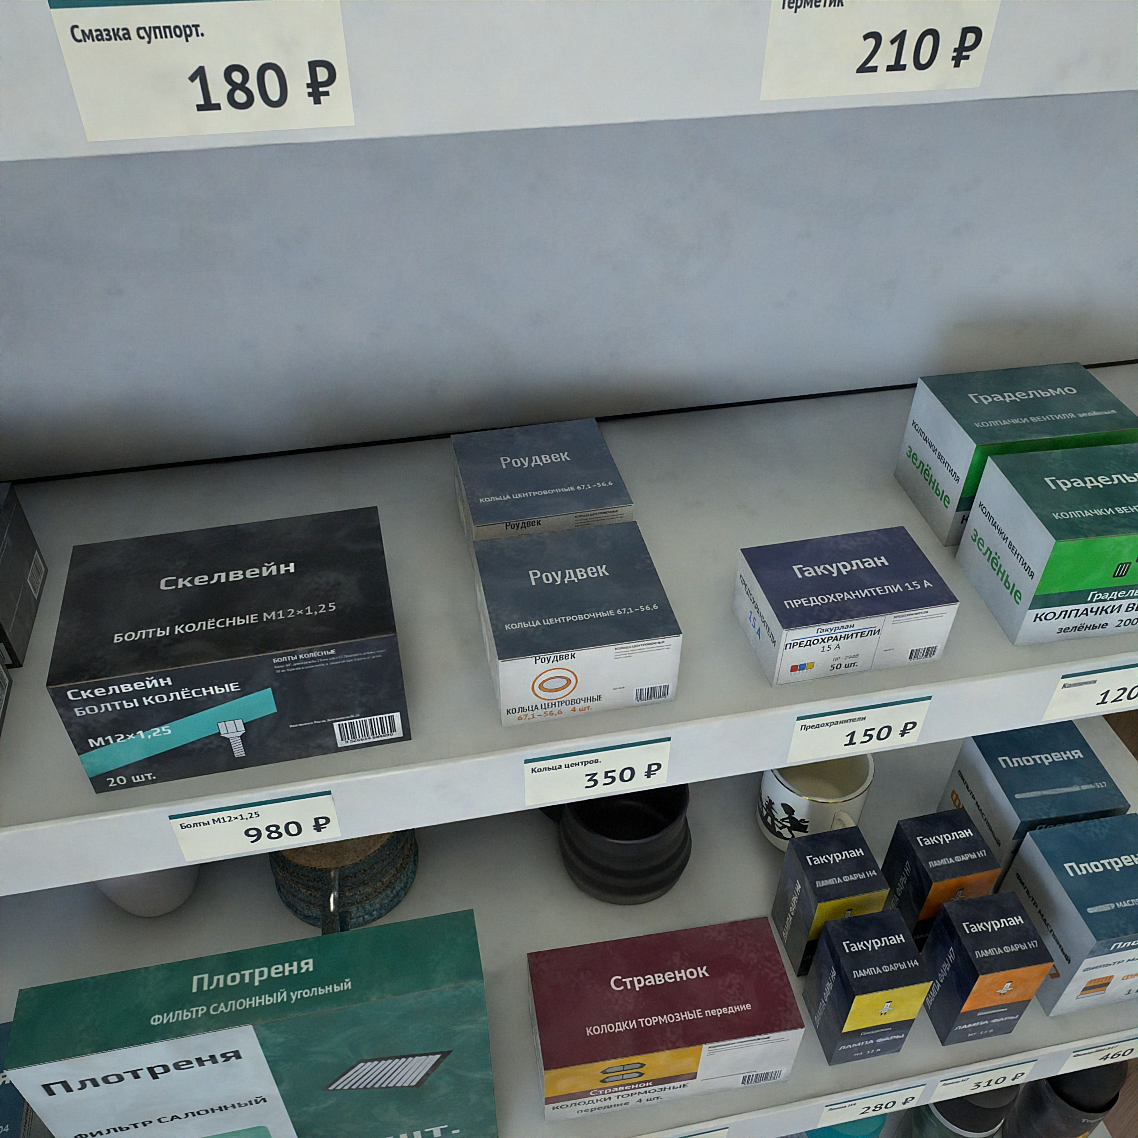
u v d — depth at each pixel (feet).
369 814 1.595
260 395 2.080
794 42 0.979
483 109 0.964
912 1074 2.262
